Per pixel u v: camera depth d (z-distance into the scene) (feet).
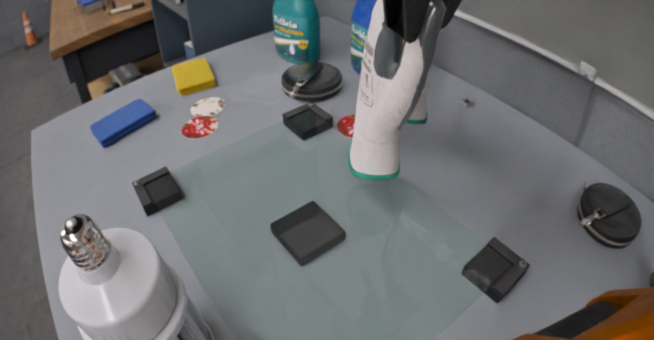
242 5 2.832
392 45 1.102
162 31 3.693
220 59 2.561
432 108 2.073
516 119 2.009
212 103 2.130
